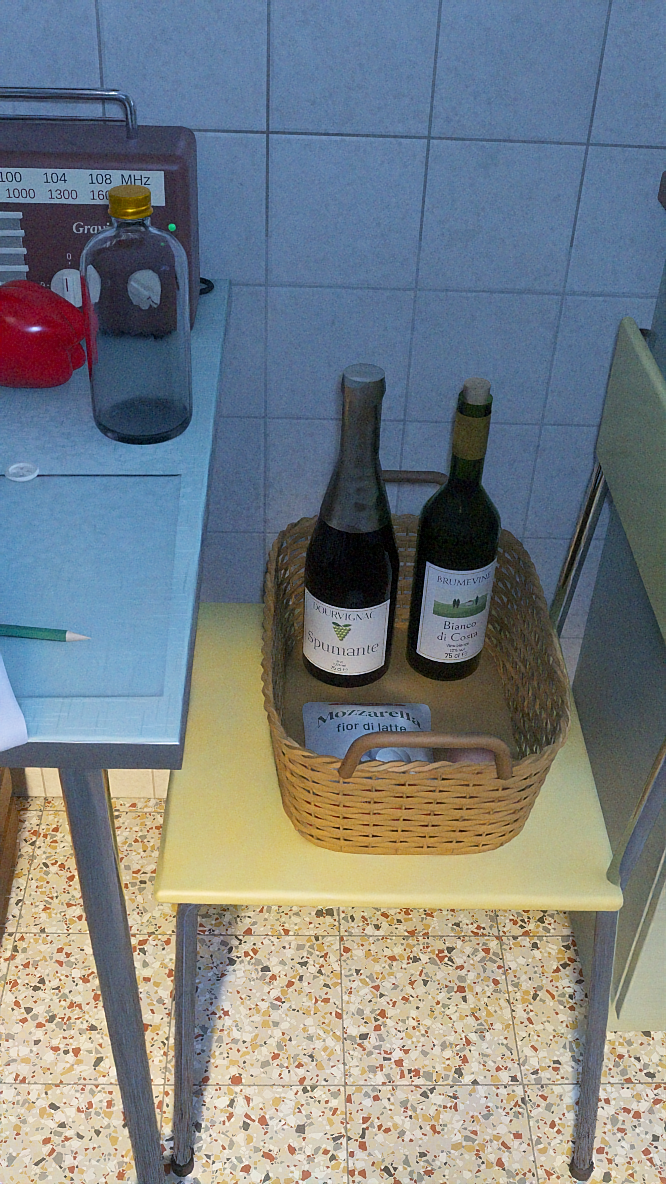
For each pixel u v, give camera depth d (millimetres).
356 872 944
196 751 1045
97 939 817
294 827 979
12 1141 1217
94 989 1368
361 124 1067
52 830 1558
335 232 1130
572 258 1151
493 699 1106
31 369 911
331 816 923
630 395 983
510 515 1337
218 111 1057
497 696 1110
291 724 1069
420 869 949
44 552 771
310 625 1082
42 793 1600
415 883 937
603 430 1069
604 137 1079
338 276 1157
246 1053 1311
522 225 1129
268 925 1451
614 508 1316
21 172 924
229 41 1021
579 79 1046
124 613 723
